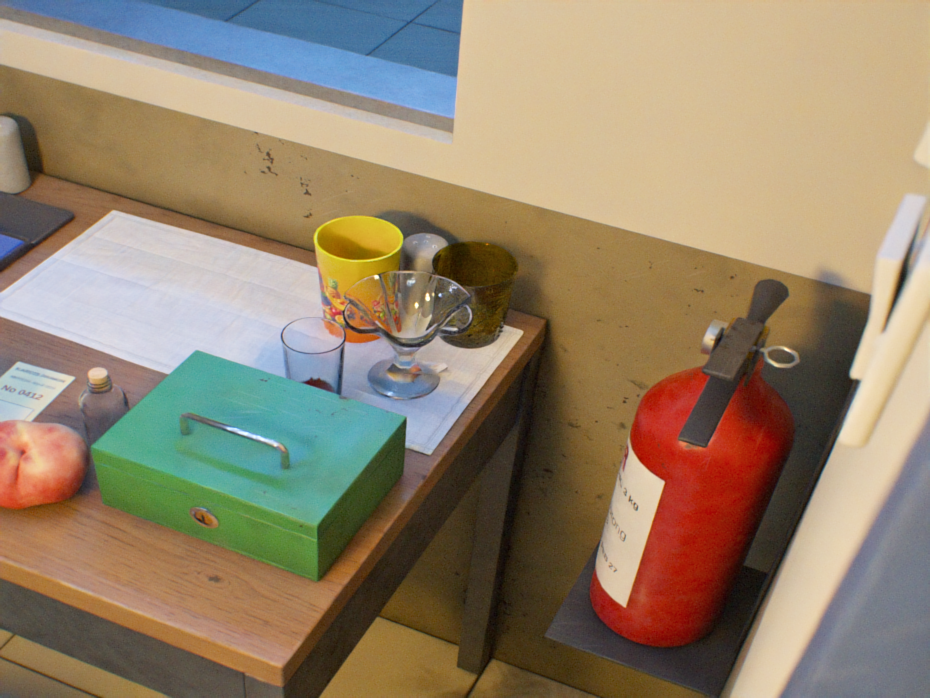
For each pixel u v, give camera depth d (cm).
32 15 135.1
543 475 151.2
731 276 119.7
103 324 127.7
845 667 22.9
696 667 122.3
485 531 156.9
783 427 104.1
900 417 30.1
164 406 107.6
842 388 123.8
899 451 25.6
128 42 132.3
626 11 105.2
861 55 99.7
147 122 136.5
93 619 106.4
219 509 102.2
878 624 21.8
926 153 37.2
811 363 123.2
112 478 105.6
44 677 177.8
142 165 141.6
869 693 23.2
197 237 140.0
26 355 123.7
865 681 23.0
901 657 22.1
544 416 143.8
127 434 104.7
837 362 121.8
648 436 105.1
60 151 145.4
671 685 171.1
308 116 126.9
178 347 125.6
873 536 22.8
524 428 143.2
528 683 181.1
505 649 181.6
